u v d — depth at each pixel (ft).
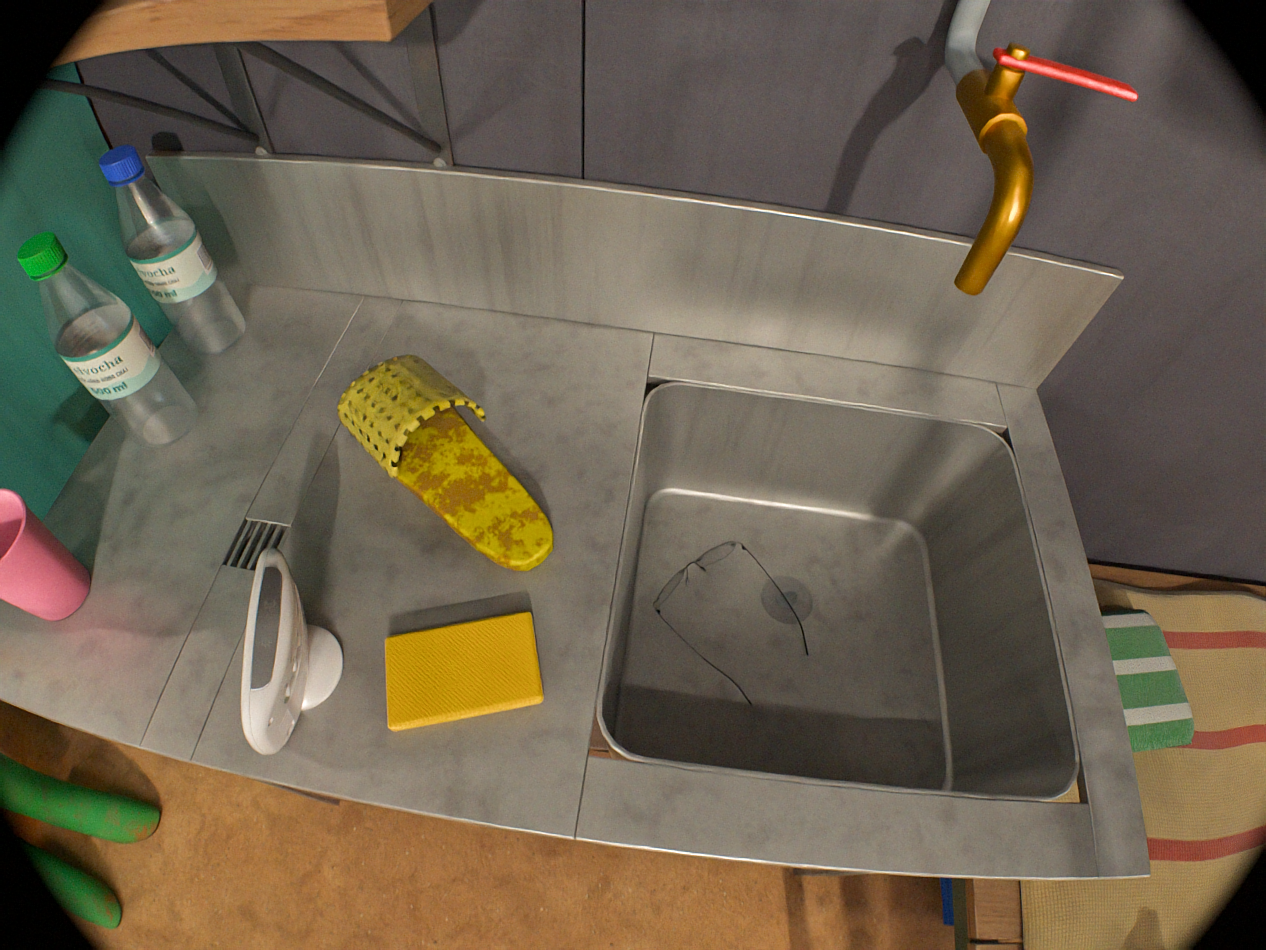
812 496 2.476
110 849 3.223
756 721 2.053
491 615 1.581
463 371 2.034
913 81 1.458
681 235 1.862
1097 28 1.262
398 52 1.538
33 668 1.384
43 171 1.537
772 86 1.522
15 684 1.353
